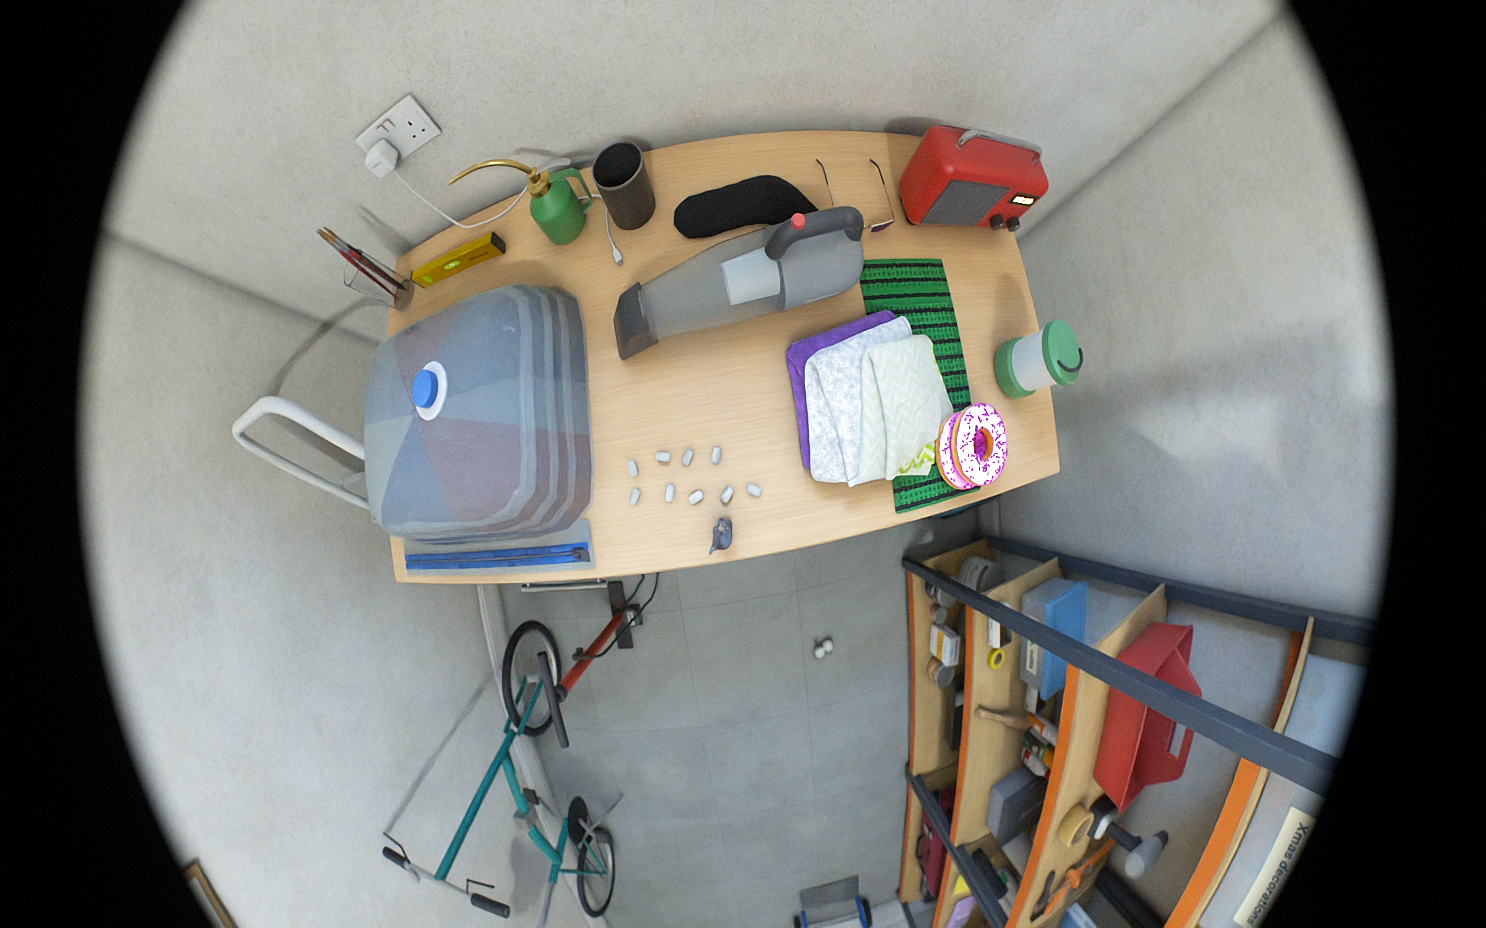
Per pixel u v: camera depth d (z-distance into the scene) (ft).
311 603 1.508
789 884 4.103
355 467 2.275
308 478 1.571
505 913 1.232
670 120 1.640
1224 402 0.971
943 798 3.720
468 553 1.578
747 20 1.133
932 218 1.565
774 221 1.676
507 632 4.400
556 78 1.195
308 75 0.440
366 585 2.197
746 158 1.734
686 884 4.099
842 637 4.431
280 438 1.400
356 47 0.525
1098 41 0.769
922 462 1.570
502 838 2.854
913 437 1.439
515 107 1.250
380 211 1.356
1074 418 2.664
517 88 1.158
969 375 1.662
